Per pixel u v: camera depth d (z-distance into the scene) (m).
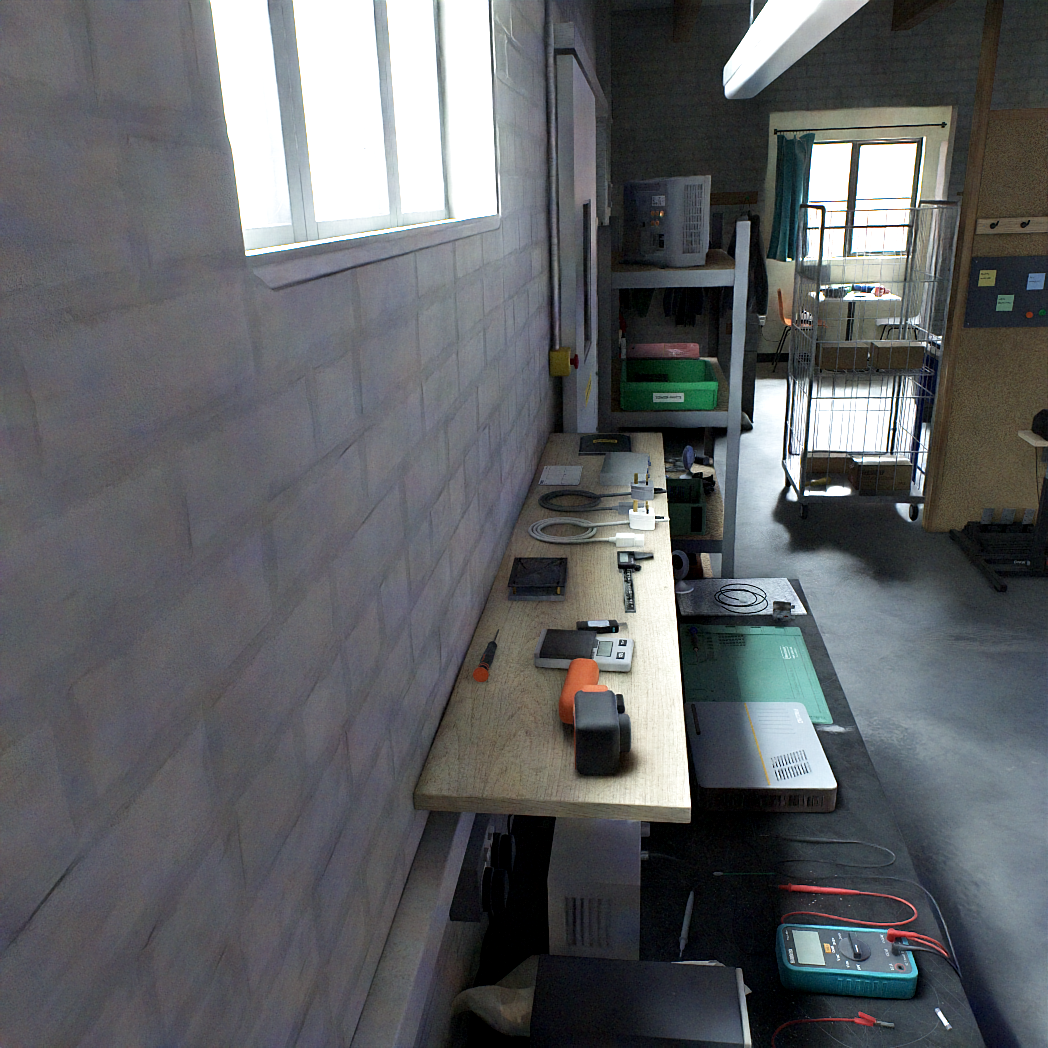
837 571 4.587
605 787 1.003
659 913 1.446
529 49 1.971
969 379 4.750
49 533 0.384
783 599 2.516
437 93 1.508
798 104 6.667
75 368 0.401
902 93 6.565
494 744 1.088
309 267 0.683
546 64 2.229
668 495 2.974
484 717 1.145
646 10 6.576
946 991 1.290
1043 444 4.077
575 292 2.462
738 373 2.524
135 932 0.457
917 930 1.397
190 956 0.508
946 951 1.324
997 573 4.433
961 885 2.523
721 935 1.400
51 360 0.385
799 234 5.409
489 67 1.517
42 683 0.382
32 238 0.370
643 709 1.151
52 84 0.380
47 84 0.377
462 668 1.266
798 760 1.722
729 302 7.126
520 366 1.885
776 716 1.866
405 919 0.933
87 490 0.411
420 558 1.036
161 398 0.472
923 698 3.438
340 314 0.754
